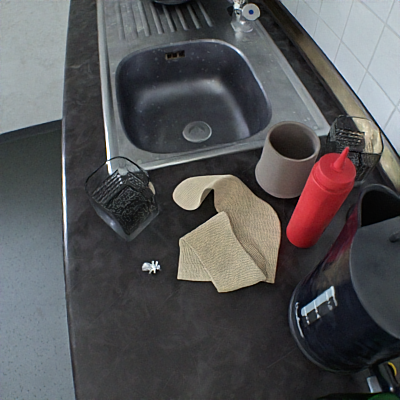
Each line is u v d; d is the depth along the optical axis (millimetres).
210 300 461
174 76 879
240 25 804
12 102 1586
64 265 497
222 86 892
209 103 889
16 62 1409
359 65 590
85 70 746
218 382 402
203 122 852
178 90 902
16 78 1479
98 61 764
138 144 790
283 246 502
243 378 404
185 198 548
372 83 567
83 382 402
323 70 699
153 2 922
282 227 520
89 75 735
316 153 458
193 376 407
